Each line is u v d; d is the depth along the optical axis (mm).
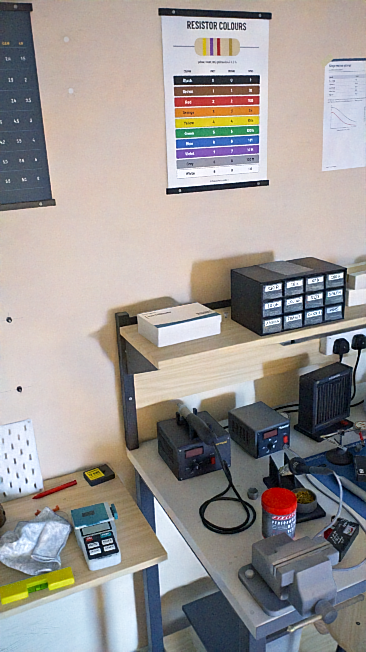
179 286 1605
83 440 1620
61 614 1764
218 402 1779
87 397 1586
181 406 1571
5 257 1385
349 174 1735
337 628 1385
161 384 1626
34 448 1538
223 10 1423
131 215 1486
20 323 1447
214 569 1199
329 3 1545
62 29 1292
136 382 1590
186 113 1464
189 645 1863
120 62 1364
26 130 1318
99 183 1427
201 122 1487
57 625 1770
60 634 1785
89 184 1418
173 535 1860
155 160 1470
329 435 1518
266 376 1778
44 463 1590
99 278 1500
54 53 1299
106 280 1509
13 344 1455
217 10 1416
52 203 1385
